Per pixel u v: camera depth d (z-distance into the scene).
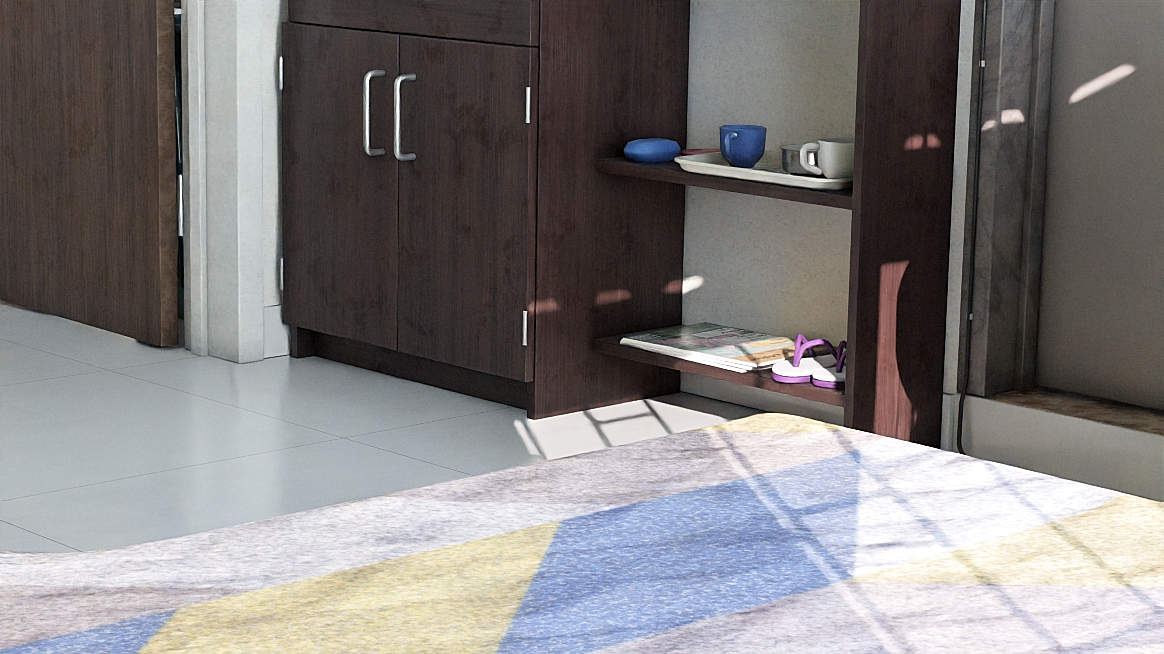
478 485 2.100
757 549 1.934
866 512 2.048
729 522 2.010
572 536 1.961
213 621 1.732
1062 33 3.477
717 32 3.810
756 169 3.639
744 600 1.803
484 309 3.757
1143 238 3.421
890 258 3.432
